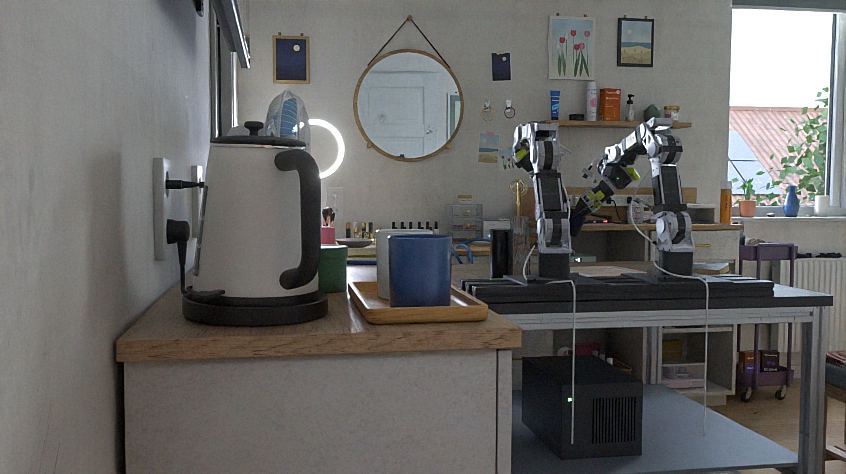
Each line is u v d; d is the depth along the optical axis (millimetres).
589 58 3911
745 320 2175
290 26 3656
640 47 3956
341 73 3712
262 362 874
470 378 919
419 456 913
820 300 2202
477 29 3817
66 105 672
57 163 642
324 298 991
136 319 993
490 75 3843
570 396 2282
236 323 907
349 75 3719
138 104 1020
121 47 912
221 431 870
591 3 3913
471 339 903
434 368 910
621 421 2315
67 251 671
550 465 2246
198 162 1789
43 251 602
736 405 3713
